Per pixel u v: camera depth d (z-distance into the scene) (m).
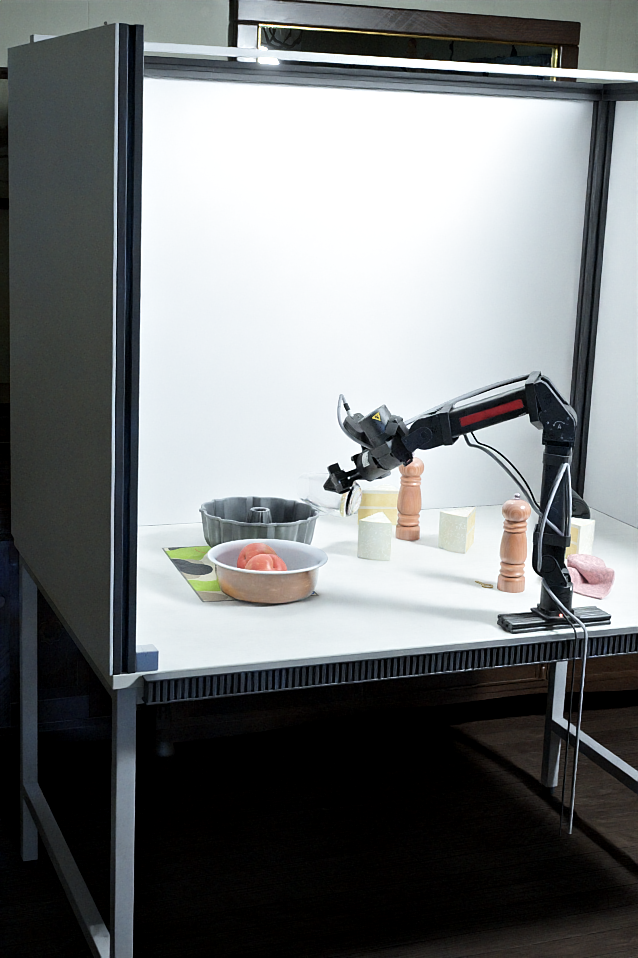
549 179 3.598
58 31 3.935
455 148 3.488
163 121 3.218
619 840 3.707
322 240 3.416
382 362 3.541
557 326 3.697
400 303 3.524
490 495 3.734
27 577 3.287
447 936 3.224
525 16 4.418
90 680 3.896
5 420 3.684
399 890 3.414
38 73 2.780
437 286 3.550
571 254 3.667
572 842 3.686
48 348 2.810
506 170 3.550
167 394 3.359
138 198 2.301
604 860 3.599
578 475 3.781
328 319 3.465
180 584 2.976
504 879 3.485
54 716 3.882
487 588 3.034
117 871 2.556
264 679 2.535
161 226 3.268
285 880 3.438
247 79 3.226
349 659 2.593
